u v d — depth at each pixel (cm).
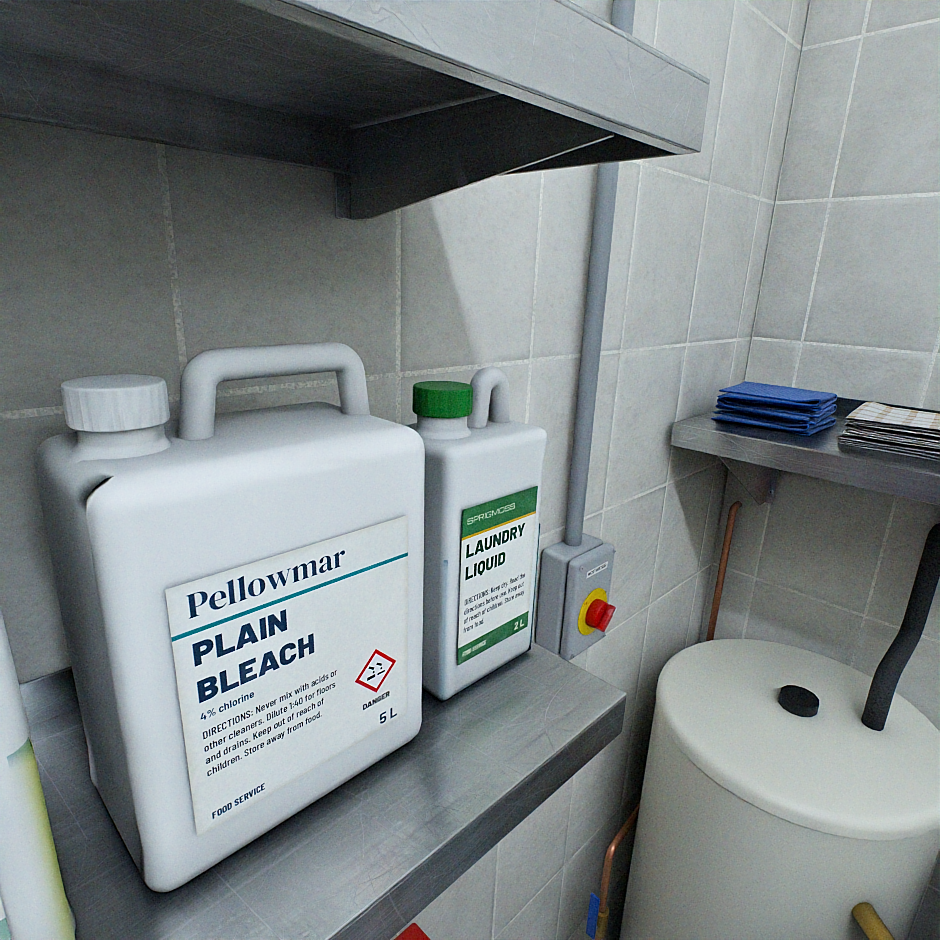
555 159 45.1
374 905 32.9
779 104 106.6
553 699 49.1
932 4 94.4
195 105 42.2
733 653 118.8
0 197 36.6
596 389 81.4
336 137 50.0
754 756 92.8
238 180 46.0
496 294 68.3
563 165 44.8
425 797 39.4
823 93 106.4
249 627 31.0
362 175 50.5
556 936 126.0
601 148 42.4
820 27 104.9
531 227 69.8
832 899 86.9
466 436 45.1
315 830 36.8
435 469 42.6
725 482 131.7
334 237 52.7
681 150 37.6
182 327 45.7
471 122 41.4
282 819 36.2
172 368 45.9
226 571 29.3
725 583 136.6
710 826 94.2
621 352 89.8
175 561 27.7
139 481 26.5
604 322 84.7
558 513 88.1
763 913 91.3
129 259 42.1
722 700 104.8
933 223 99.3
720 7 86.2
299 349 35.5
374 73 36.8
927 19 95.2
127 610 26.9
